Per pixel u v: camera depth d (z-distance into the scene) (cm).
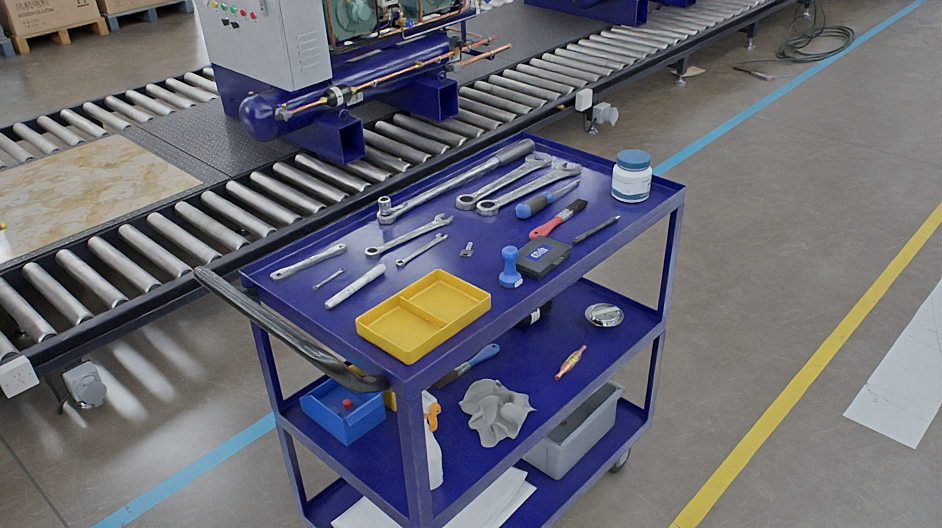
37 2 532.4
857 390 230.6
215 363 250.1
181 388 240.4
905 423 218.7
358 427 151.5
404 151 322.4
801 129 391.2
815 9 522.2
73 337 223.1
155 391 239.6
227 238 266.1
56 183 304.6
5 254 260.1
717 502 197.6
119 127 355.2
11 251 261.7
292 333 107.6
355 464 147.1
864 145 373.2
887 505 195.2
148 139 339.1
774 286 276.8
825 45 501.7
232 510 200.1
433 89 337.3
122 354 255.5
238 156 321.3
